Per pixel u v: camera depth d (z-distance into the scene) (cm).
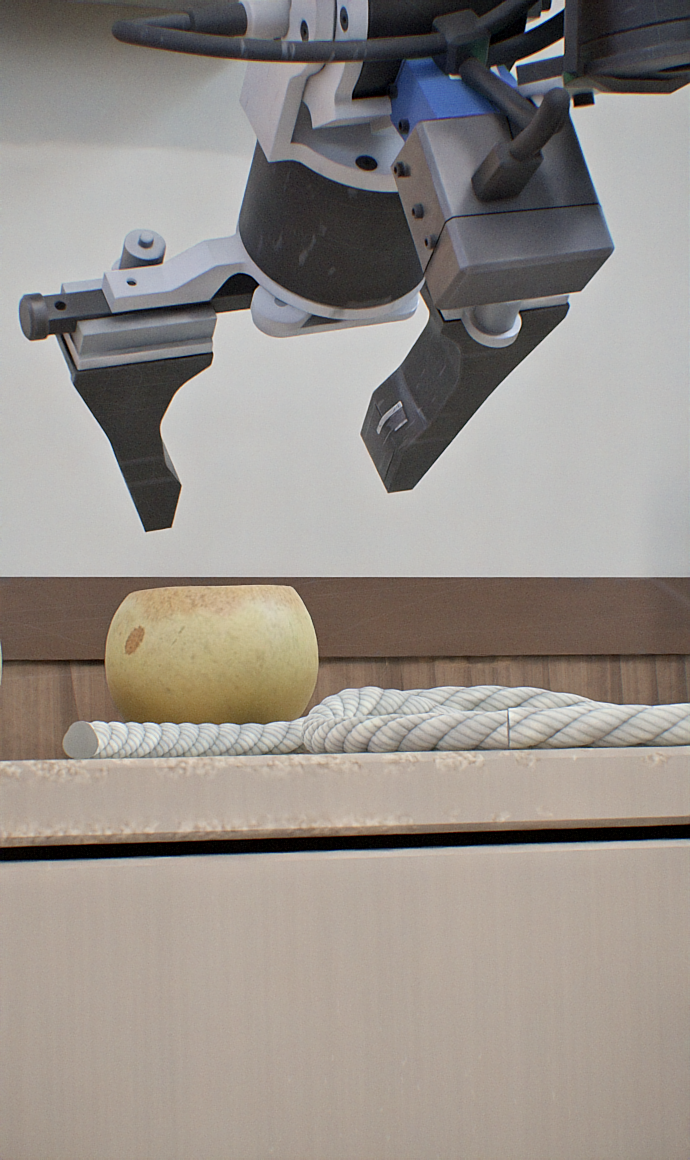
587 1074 64.2
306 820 62.2
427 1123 62.8
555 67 69.4
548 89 69.6
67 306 78.4
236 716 93.1
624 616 110.8
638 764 65.1
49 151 104.5
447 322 83.1
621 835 109.4
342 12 70.4
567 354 111.2
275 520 106.6
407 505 108.4
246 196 78.6
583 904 64.5
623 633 110.7
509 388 110.2
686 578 111.8
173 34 69.8
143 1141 60.6
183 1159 60.9
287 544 106.7
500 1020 63.6
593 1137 64.2
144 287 78.6
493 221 68.5
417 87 70.5
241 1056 61.5
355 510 107.7
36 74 104.5
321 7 70.4
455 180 68.6
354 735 78.3
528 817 64.1
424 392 87.1
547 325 84.9
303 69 71.8
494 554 109.5
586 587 110.3
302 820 62.2
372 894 62.8
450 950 63.3
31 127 104.3
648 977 64.9
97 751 76.5
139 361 79.6
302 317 78.6
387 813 62.9
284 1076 61.8
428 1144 62.8
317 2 70.3
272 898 62.0
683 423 112.7
